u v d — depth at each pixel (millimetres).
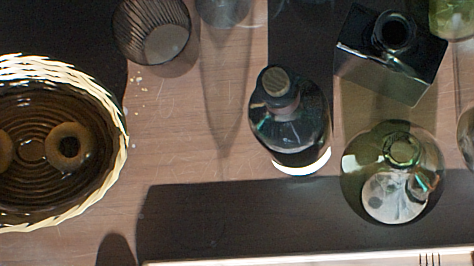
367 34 776
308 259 892
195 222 901
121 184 903
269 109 647
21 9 912
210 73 908
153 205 902
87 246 900
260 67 908
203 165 904
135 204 902
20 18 911
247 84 908
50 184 896
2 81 882
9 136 890
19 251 900
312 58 909
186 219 901
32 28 911
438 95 907
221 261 877
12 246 900
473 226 900
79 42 910
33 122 902
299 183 903
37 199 898
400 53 772
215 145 905
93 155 888
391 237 900
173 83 908
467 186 902
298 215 901
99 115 906
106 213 901
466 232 900
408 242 899
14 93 904
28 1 912
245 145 904
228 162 904
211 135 905
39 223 832
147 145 905
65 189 896
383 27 758
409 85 814
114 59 908
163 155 904
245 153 904
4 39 910
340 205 901
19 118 902
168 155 904
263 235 900
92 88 849
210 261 877
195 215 901
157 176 903
